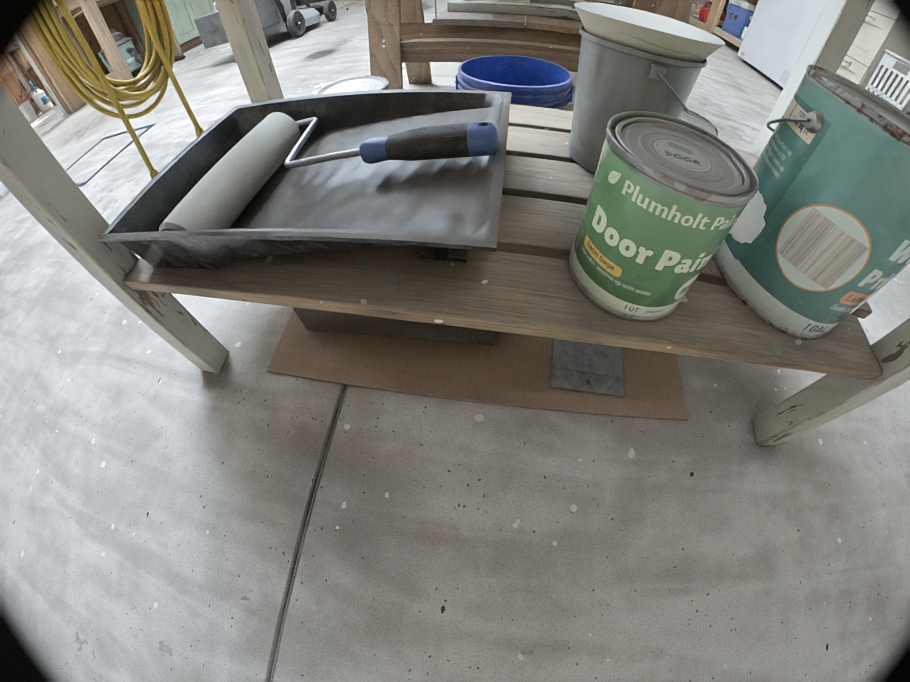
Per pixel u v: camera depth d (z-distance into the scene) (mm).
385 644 304
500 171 262
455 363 492
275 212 309
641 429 438
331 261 297
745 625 288
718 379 475
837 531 331
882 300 576
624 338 255
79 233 235
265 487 395
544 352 501
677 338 252
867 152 133
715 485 390
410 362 493
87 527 334
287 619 311
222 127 370
